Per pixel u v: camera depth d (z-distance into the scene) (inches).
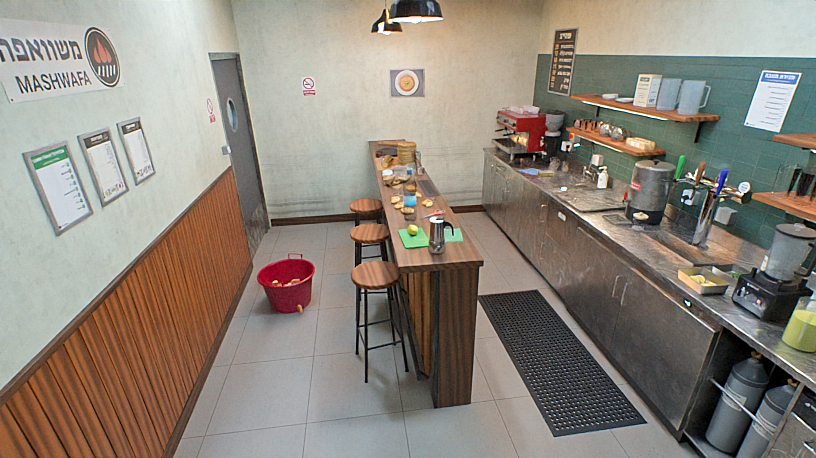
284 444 92.00
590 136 136.66
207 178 124.62
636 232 108.37
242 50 173.42
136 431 76.87
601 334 113.72
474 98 194.46
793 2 80.46
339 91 185.27
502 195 180.71
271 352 120.36
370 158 199.94
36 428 54.22
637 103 117.41
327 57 178.81
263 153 192.28
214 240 125.31
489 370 111.55
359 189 205.79
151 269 86.77
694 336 81.37
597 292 114.13
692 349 82.12
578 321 128.19
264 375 111.84
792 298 70.77
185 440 93.57
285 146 192.26
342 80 183.51
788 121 83.03
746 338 69.80
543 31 182.79
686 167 109.48
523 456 87.92
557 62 172.25
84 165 68.46
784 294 70.27
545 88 184.92
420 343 110.70
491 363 114.00
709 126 101.48
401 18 89.53
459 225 99.84
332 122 190.52
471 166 208.49
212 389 107.62
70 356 61.37
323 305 142.00
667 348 88.98
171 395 91.27
